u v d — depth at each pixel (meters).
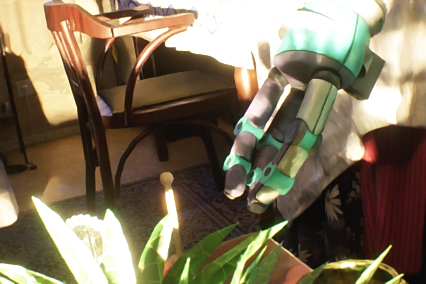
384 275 0.418
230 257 0.230
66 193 3.008
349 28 0.463
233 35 1.945
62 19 2.056
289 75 0.491
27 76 3.881
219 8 1.514
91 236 0.521
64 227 0.229
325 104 0.450
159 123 2.144
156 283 0.229
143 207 2.682
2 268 0.225
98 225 0.519
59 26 2.029
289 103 0.507
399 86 1.031
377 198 1.121
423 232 1.164
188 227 2.423
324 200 1.285
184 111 2.124
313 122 0.444
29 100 3.902
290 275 0.677
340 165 1.167
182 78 2.349
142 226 2.500
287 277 0.674
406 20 1.044
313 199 1.241
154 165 3.189
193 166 3.061
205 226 2.407
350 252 1.185
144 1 2.663
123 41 3.576
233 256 0.230
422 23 1.067
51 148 3.773
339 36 0.459
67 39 2.032
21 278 0.225
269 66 1.416
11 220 2.329
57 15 2.073
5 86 3.852
